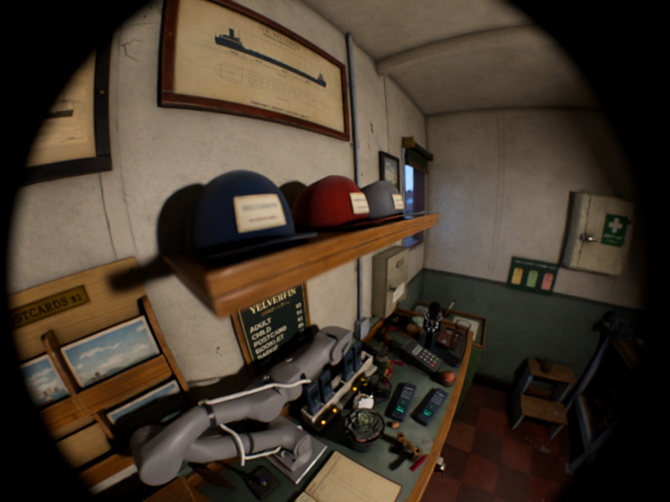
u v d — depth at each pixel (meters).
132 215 0.261
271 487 0.393
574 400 0.916
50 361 0.154
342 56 0.542
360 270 0.821
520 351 1.274
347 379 0.705
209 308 0.143
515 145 0.966
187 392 0.323
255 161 0.421
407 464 0.443
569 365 1.007
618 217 0.589
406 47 0.574
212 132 0.332
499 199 1.149
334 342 0.530
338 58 0.530
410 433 0.535
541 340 1.147
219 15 0.238
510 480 0.746
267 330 0.518
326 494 0.380
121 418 0.236
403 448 0.491
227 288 0.138
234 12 0.254
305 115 0.480
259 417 0.338
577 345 0.956
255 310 0.481
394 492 0.369
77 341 0.191
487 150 1.096
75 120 0.148
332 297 0.739
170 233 0.318
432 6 0.350
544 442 0.873
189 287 0.181
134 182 0.251
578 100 0.559
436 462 0.459
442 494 0.804
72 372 0.181
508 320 1.305
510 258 1.205
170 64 0.216
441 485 0.857
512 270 1.203
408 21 0.433
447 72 0.703
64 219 0.178
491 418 1.203
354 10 0.404
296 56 0.405
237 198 0.232
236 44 0.289
